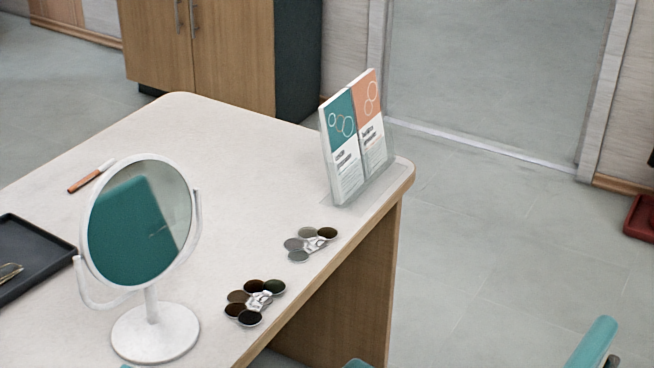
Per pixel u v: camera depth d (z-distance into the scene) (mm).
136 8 3290
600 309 2425
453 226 2780
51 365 1196
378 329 1981
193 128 1830
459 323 2361
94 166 1681
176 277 1376
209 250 1442
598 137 2918
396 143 3271
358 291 1953
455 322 2364
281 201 1582
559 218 2834
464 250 2664
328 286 2001
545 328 2349
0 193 1587
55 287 1347
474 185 3009
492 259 2625
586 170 3006
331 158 1513
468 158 3179
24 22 4322
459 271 2569
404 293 2471
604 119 2873
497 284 2517
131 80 3517
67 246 1419
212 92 3293
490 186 3006
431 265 2592
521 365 2220
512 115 3502
